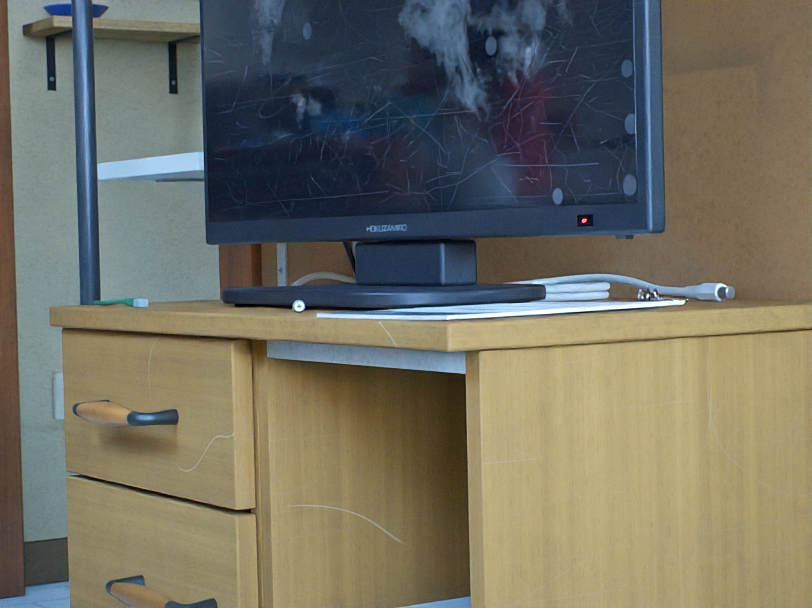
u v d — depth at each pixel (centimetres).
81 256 185.8
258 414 140.0
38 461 312.9
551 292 148.9
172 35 315.6
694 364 125.7
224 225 171.8
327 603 141.9
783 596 130.8
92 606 162.6
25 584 310.6
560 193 129.6
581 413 120.3
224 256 213.9
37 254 312.2
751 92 142.9
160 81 324.4
